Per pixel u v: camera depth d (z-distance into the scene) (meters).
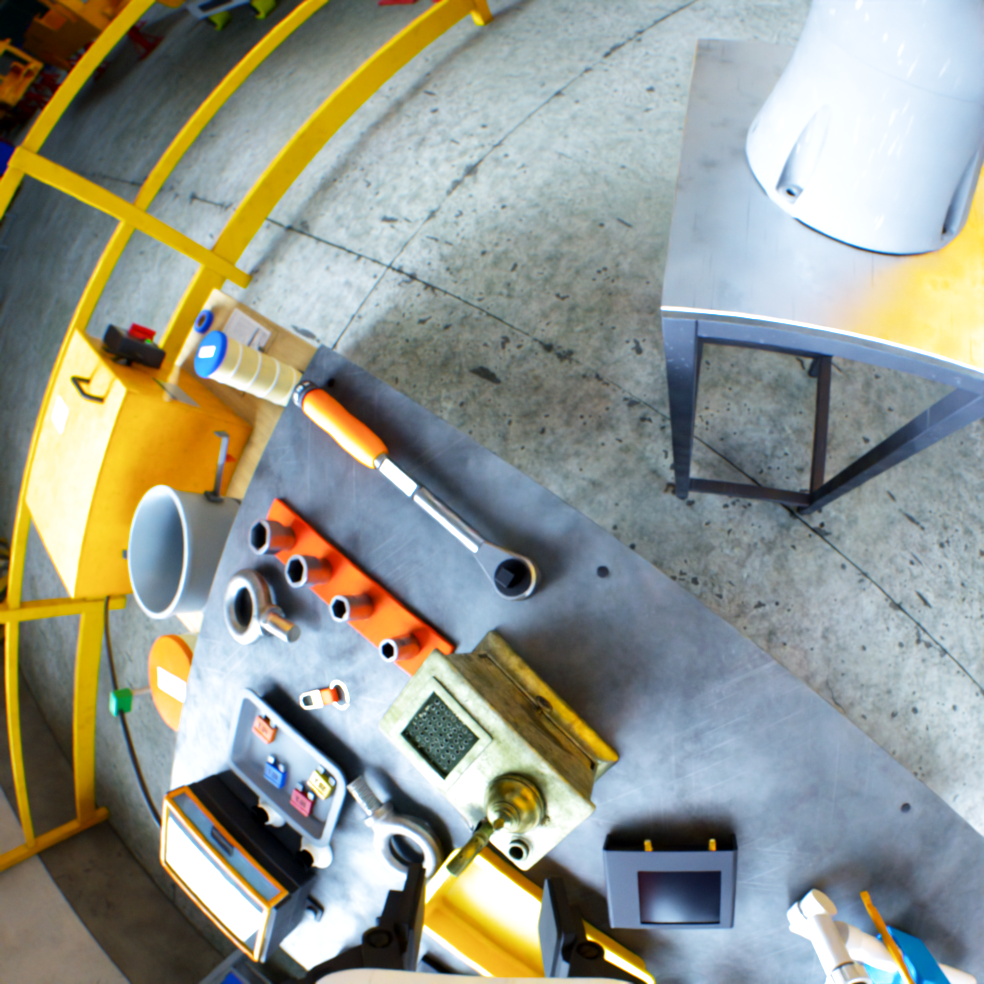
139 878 1.677
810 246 0.298
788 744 0.387
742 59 0.240
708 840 0.411
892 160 0.200
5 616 0.765
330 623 0.394
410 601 0.384
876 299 0.304
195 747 0.445
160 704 0.553
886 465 0.636
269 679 0.413
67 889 1.233
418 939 0.145
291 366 0.670
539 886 0.435
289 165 0.808
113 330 0.423
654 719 0.391
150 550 0.478
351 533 0.375
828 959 0.333
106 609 0.583
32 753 1.438
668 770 0.399
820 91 0.172
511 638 0.385
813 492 1.002
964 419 0.412
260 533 0.346
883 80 0.138
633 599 0.371
